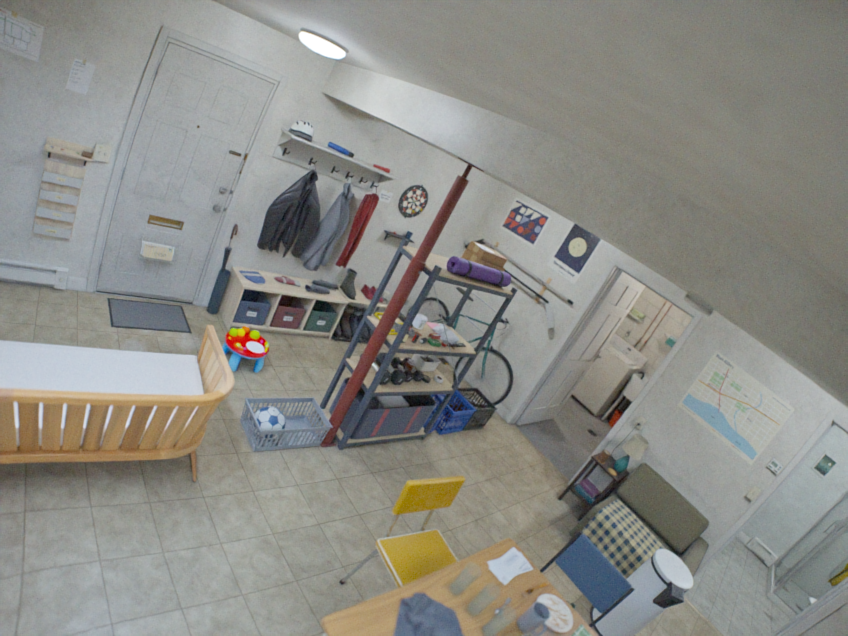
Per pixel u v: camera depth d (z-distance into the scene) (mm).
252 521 2234
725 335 3388
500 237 5141
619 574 1976
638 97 850
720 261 1368
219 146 3149
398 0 1034
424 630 1331
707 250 1402
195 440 2217
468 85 1766
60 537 1543
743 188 951
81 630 1306
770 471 2979
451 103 2336
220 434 2665
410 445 3602
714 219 1389
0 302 2419
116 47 2302
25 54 2024
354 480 2930
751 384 3190
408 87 2609
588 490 3810
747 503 3065
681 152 1022
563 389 5143
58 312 2698
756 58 443
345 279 4524
